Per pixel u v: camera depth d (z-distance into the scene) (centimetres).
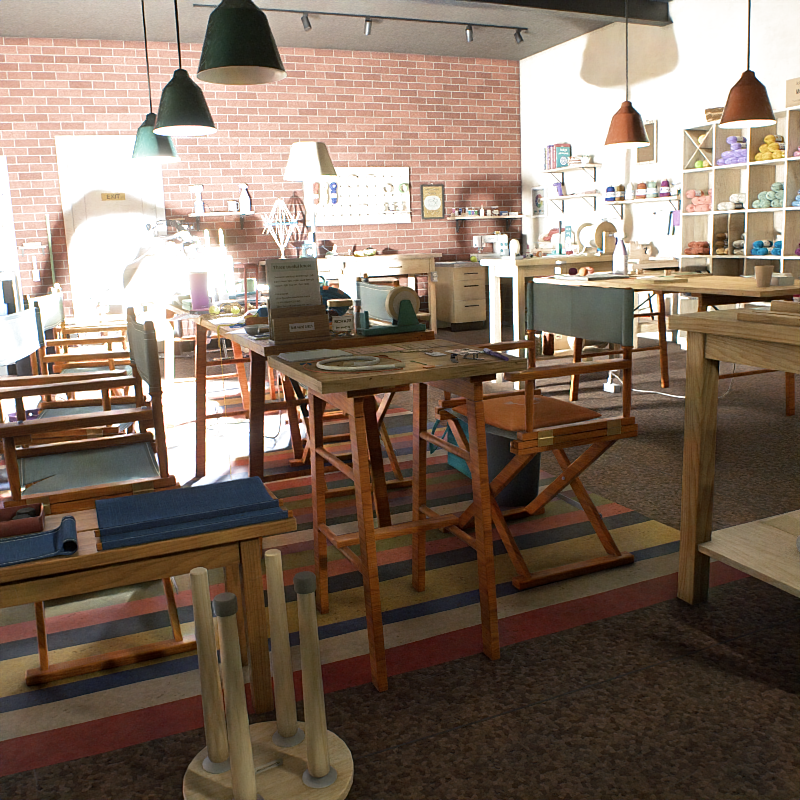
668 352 655.0
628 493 308.4
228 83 242.9
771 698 169.0
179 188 766.3
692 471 208.0
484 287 854.5
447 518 205.8
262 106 784.3
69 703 178.6
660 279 413.9
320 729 143.3
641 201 706.5
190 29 699.9
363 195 838.6
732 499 295.9
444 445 202.0
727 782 143.6
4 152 699.7
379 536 197.3
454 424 264.8
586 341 542.8
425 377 171.3
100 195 739.8
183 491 181.5
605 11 644.6
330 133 816.6
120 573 155.6
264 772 149.1
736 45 607.7
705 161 619.7
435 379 172.4
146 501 176.4
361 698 177.3
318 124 810.0
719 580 228.1
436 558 254.0
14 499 178.2
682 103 669.0
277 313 209.0
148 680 187.7
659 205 711.3
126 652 196.3
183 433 439.9
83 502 184.2
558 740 159.1
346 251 845.6
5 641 208.7
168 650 198.6
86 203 736.1
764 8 578.6
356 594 230.4
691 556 211.9
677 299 704.9
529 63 871.1
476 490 188.0
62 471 216.6
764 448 361.5
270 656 197.2
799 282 386.5
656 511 287.2
